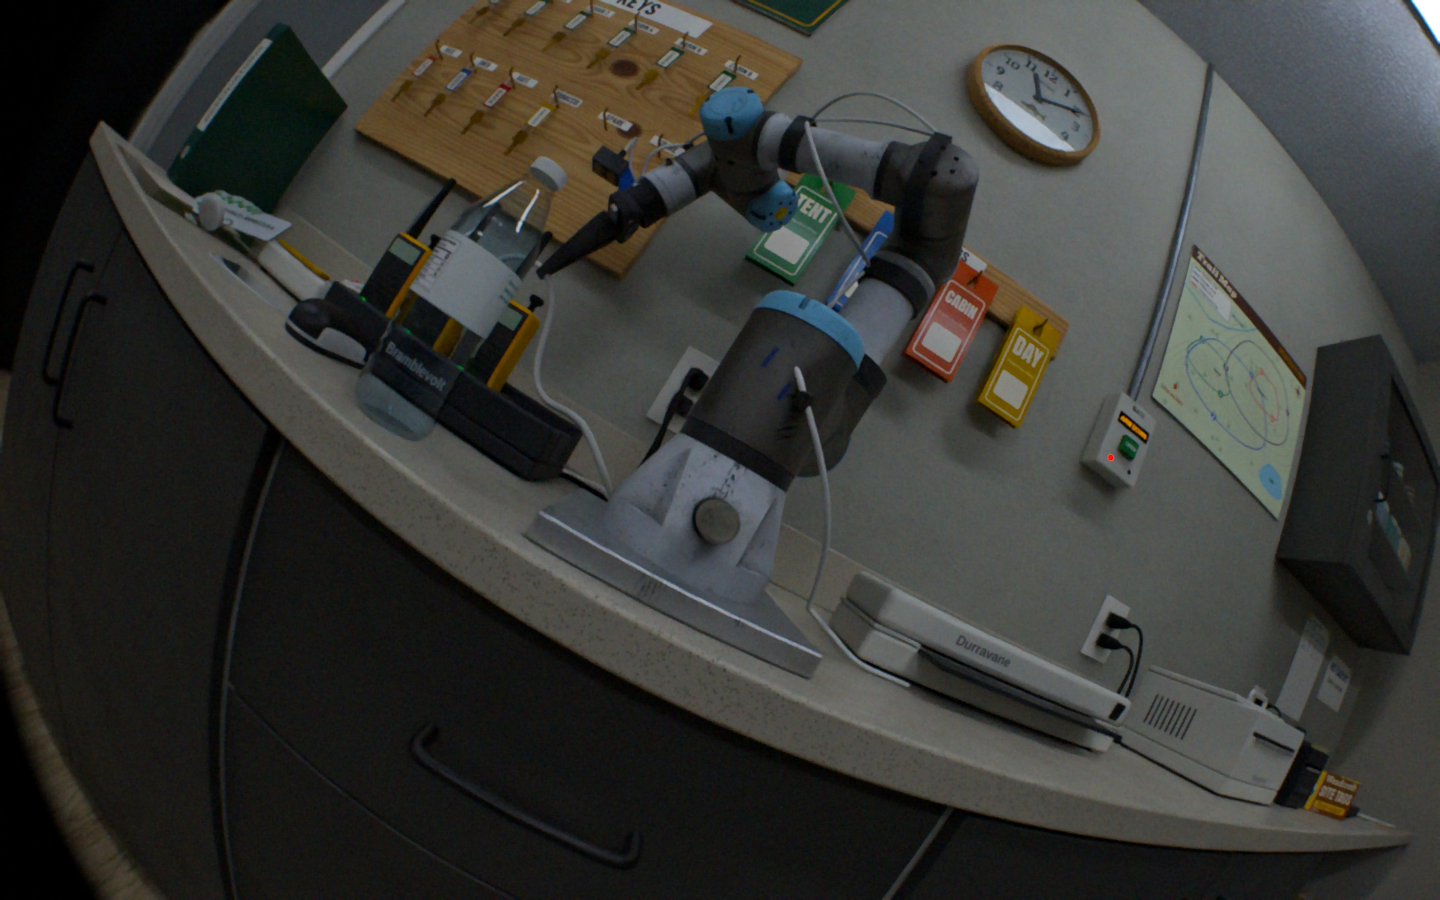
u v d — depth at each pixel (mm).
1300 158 1187
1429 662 973
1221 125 1099
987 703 486
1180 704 659
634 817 262
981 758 309
